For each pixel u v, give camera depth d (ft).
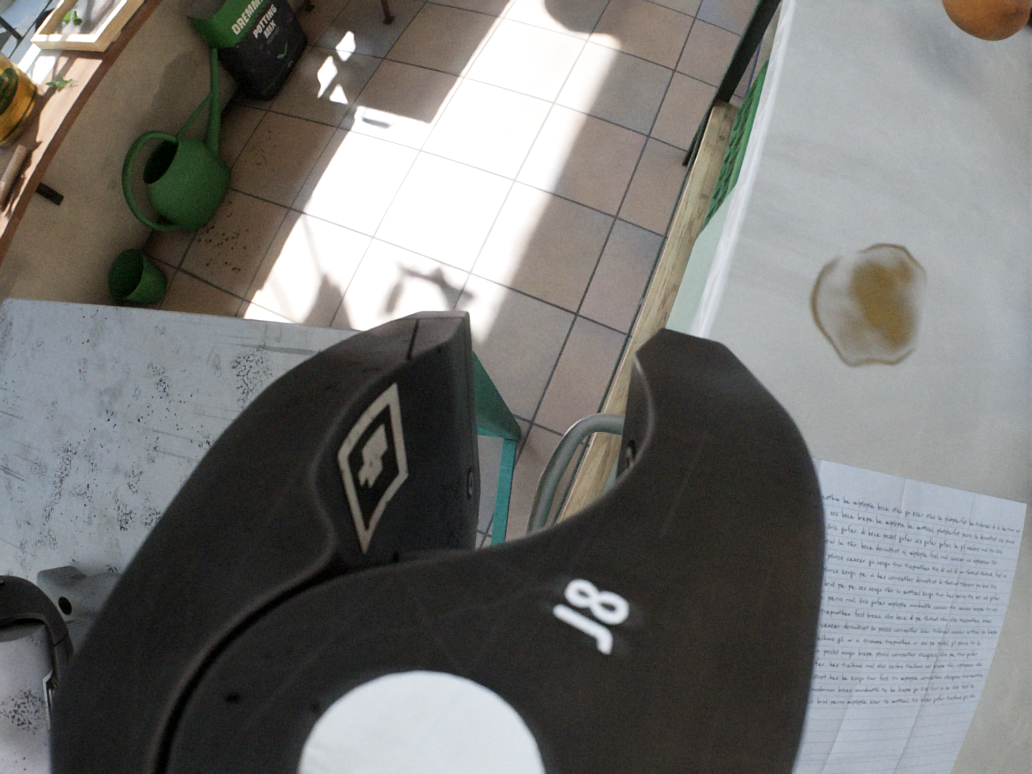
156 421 0.768
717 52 3.979
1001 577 0.648
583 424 0.992
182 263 3.708
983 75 0.818
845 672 0.636
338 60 3.995
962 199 0.760
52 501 0.743
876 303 0.724
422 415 0.302
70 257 2.959
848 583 0.659
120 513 0.742
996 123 0.795
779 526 0.165
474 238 3.693
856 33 0.821
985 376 0.706
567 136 3.825
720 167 2.928
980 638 0.632
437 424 0.321
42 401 0.775
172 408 0.772
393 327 0.335
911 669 0.630
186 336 0.791
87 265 3.163
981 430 0.692
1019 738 0.587
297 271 3.672
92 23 2.049
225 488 0.175
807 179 0.760
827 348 0.716
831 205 0.753
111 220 3.244
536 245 3.680
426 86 3.921
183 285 3.673
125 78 2.737
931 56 0.820
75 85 1.998
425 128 3.851
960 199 0.760
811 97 0.789
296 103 3.925
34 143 1.944
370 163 3.807
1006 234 0.750
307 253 3.694
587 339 3.570
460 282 3.641
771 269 0.735
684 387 0.257
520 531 3.375
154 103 3.137
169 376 0.780
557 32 4.013
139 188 3.404
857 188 0.759
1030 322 0.722
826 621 0.651
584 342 3.567
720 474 0.190
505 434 2.233
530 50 3.973
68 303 0.808
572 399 3.508
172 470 0.755
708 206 2.885
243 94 3.967
